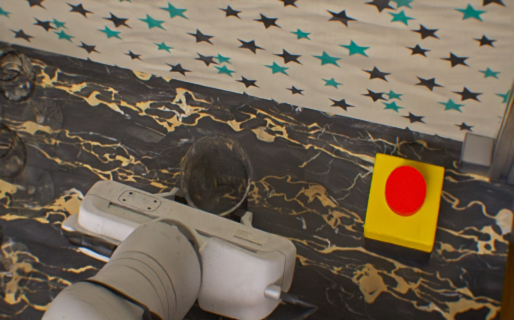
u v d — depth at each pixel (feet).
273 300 3.288
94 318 2.634
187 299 3.122
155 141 3.967
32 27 3.939
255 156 3.923
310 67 3.663
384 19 3.260
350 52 3.498
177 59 3.869
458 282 3.750
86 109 4.020
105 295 2.757
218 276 3.246
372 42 3.403
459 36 3.239
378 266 3.785
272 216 3.860
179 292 3.075
